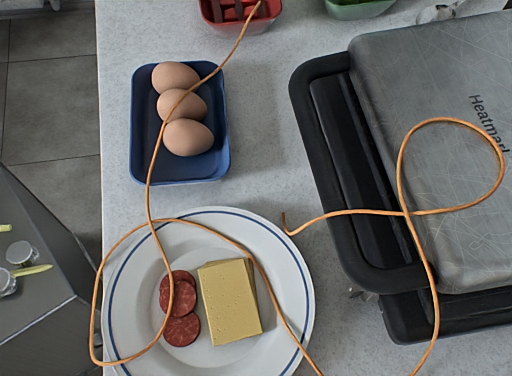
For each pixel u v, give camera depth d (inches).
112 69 23.38
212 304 17.34
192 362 16.87
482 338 17.65
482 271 14.03
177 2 25.56
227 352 17.03
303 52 24.05
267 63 23.69
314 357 17.24
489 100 16.83
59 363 41.31
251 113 22.26
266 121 22.06
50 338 35.86
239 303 17.37
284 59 23.82
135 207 19.94
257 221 18.82
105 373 16.95
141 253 18.25
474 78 17.29
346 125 19.81
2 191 36.52
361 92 17.89
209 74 22.44
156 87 21.28
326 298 18.23
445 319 15.79
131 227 19.51
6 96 66.20
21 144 62.66
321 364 17.13
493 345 17.55
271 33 24.63
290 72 23.44
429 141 16.03
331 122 19.94
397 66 17.54
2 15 72.21
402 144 15.91
